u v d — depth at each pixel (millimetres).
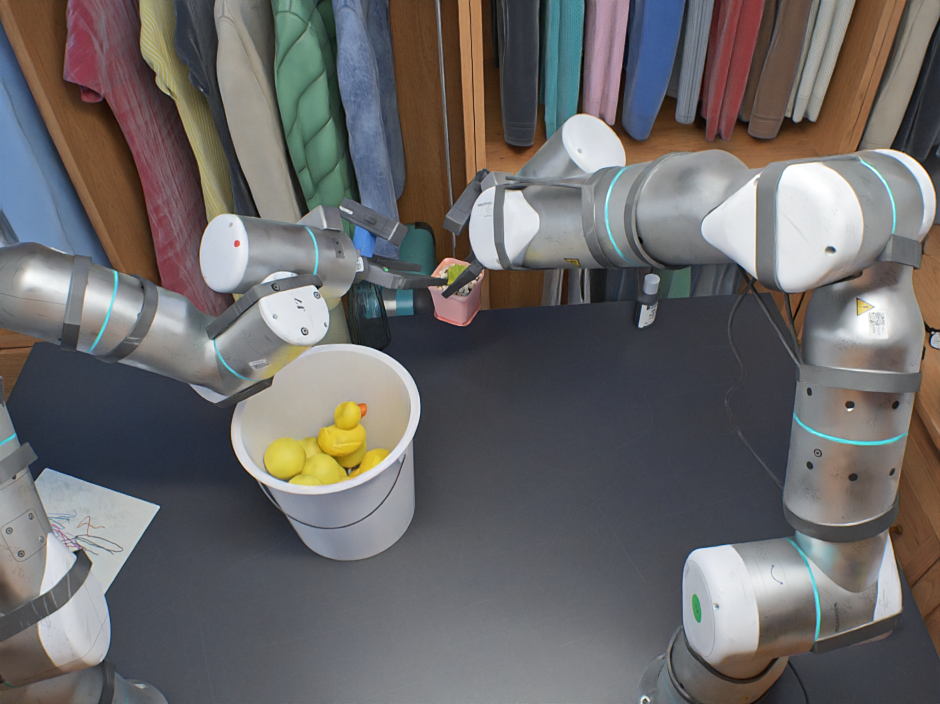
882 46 1191
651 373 1410
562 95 1332
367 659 1037
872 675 983
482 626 1069
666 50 1252
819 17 1218
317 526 1041
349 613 1089
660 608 1077
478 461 1280
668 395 1370
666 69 1281
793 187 503
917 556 1207
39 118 1375
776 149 1448
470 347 1476
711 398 1361
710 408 1344
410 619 1080
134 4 1317
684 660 798
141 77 1359
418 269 1183
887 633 668
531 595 1101
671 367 1419
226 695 1001
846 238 490
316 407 1193
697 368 1415
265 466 1106
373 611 1090
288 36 1203
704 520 1180
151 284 825
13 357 1683
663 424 1322
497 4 1387
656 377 1402
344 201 1037
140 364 830
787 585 657
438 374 1427
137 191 1570
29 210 1376
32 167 1344
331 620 1081
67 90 1268
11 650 647
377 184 1434
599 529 1177
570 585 1110
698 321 1507
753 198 534
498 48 1469
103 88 1212
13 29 1099
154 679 1016
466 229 2170
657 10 1198
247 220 852
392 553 1159
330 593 1112
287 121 1306
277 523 1203
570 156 881
